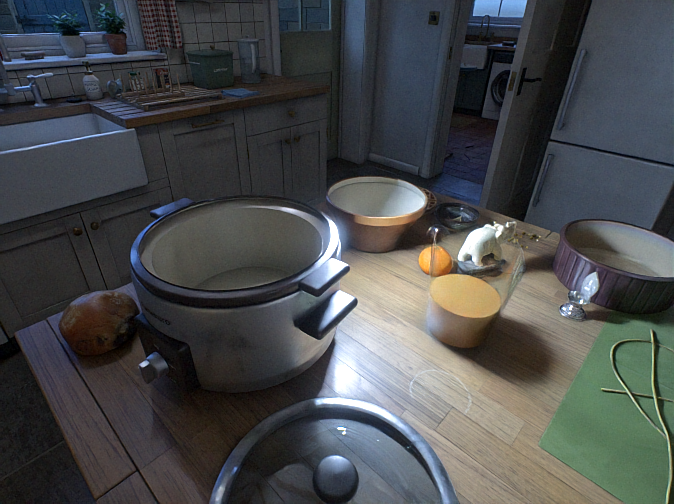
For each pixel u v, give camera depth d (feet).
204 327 1.350
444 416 1.539
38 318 5.520
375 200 2.819
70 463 4.326
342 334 1.912
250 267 2.108
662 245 2.289
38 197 4.875
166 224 1.781
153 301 1.374
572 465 1.380
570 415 1.550
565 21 6.911
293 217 1.929
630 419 1.539
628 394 1.639
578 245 2.534
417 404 1.584
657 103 5.860
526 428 1.501
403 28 10.478
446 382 1.679
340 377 1.692
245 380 1.498
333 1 10.552
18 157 4.581
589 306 2.124
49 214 5.133
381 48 11.157
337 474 1.153
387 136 12.144
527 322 2.008
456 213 2.907
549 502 1.278
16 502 3.983
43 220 5.109
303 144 7.957
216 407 1.556
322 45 10.845
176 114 5.774
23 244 5.049
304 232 1.907
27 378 5.282
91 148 5.094
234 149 6.825
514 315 2.052
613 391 1.644
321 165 8.539
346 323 1.978
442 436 1.468
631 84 5.986
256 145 7.097
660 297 1.992
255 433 1.429
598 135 6.520
